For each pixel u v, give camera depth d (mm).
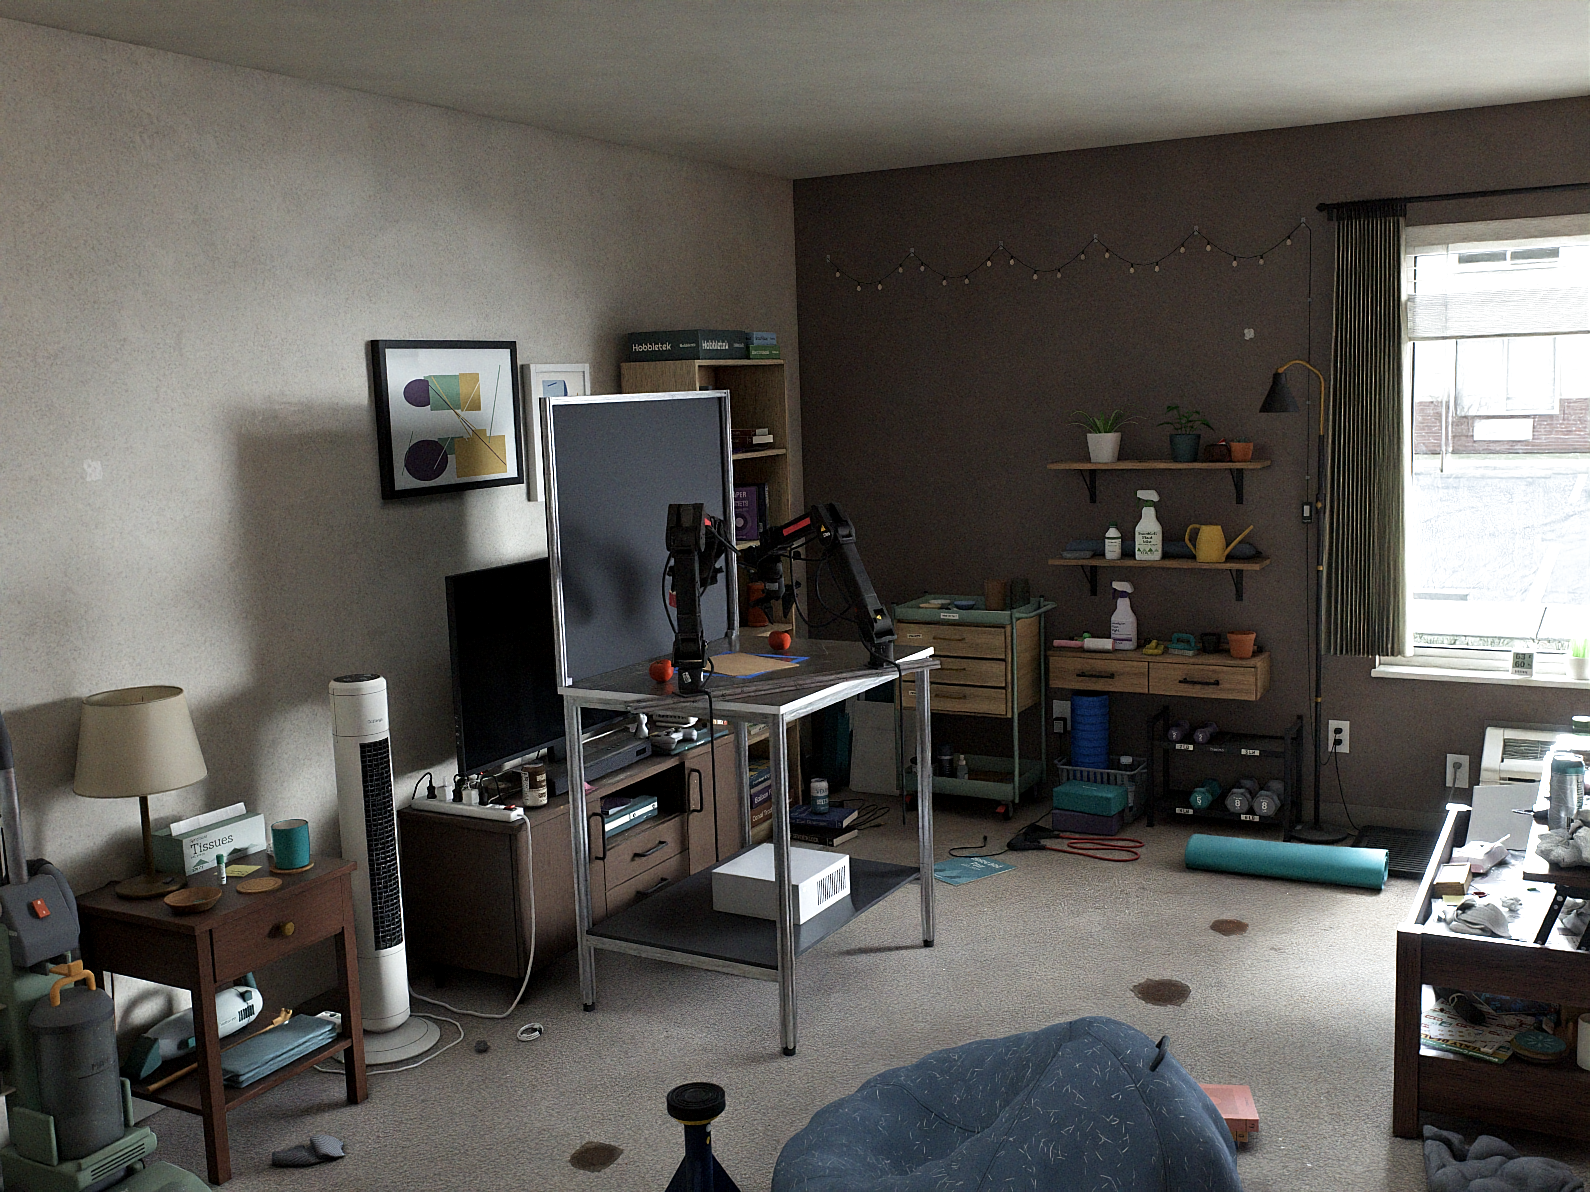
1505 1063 3166
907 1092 3060
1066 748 5902
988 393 5852
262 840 3636
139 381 3473
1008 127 5011
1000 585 5784
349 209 4021
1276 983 4090
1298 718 5432
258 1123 3498
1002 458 5862
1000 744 6031
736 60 3823
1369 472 5185
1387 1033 3762
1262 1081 3533
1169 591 5626
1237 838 5057
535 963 4079
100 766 3210
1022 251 5712
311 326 3920
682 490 4403
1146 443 5590
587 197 4930
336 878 3477
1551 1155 3162
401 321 4205
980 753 6077
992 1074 3000
